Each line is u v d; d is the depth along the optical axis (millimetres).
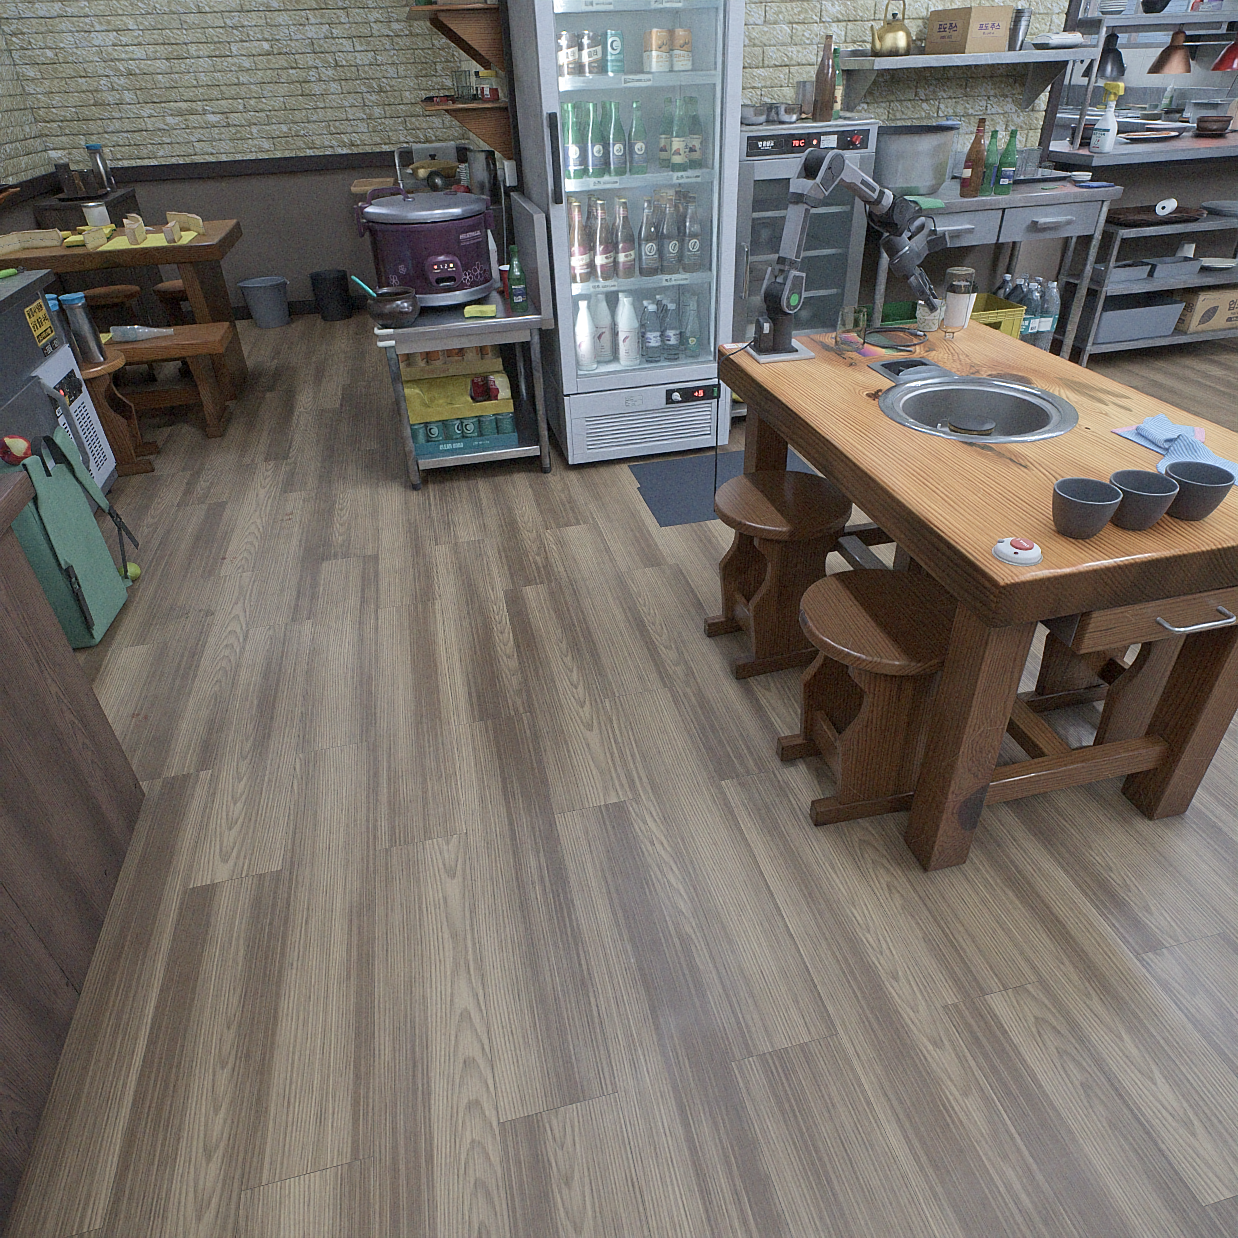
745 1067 1318
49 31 4476
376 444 3553
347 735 2008
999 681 1358
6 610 1414
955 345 2039
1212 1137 1210
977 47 3090
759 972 1453
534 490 3116
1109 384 1772
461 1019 1401
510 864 1668
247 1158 1233
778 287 1940
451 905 1591
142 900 1627
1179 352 4190
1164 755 1626
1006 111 3524
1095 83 6186
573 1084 1305
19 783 1370
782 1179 1185
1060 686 1955
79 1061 1364
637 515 2916
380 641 2332
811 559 1992
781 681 2120
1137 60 6163
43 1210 1186
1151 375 3923
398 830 1752
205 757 1961
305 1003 1435
